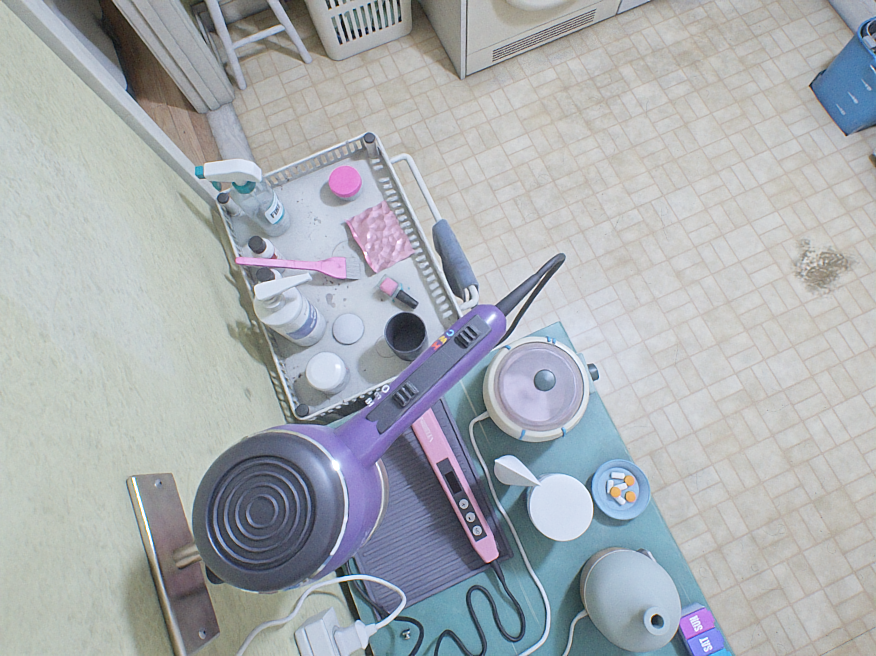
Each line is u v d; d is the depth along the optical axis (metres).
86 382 0.400
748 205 1.745
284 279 0.709
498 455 0.786
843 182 1.753
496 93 1.884
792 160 1.779
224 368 0.690
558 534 0.671
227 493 0.291
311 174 0.985
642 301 1.678
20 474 0.305
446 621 0.734
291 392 0.861
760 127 1.814
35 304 0.381
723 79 1.865
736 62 1.880
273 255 0.875
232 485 0.292
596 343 1.650
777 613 1.449
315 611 0.638
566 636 0.724
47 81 0.551
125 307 0.506
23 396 0.333
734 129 1.816
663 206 1.755
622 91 1.868
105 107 0.677
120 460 0.399
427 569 0.747
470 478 0.776
